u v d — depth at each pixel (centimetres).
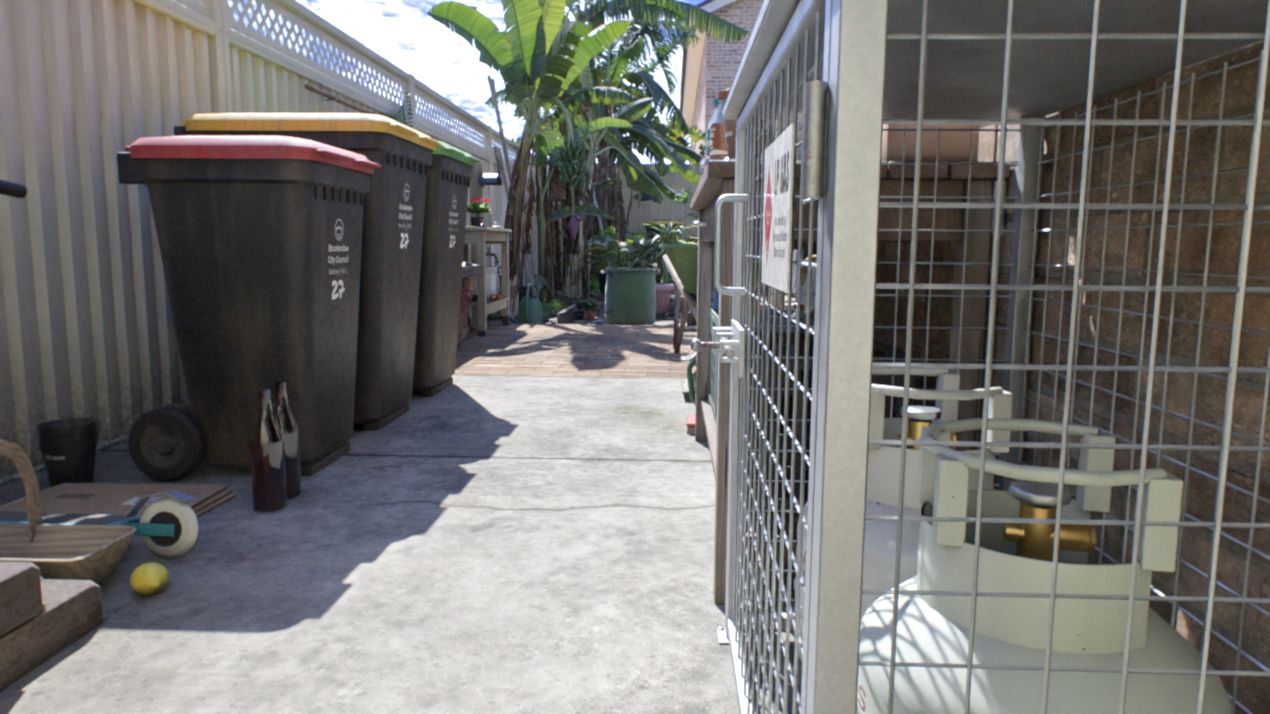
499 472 232.0
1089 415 109.5
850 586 52.2
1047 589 64.9
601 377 399.4
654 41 1407.4
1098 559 106.7
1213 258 84.9
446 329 356.2
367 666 125.2
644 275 734.3
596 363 446.6
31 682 119.9
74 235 243.5
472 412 314.1
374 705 114.7
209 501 198.4
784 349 230.9
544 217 909.5
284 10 375.0
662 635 136.0
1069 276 116.3
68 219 241.3
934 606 72.5
